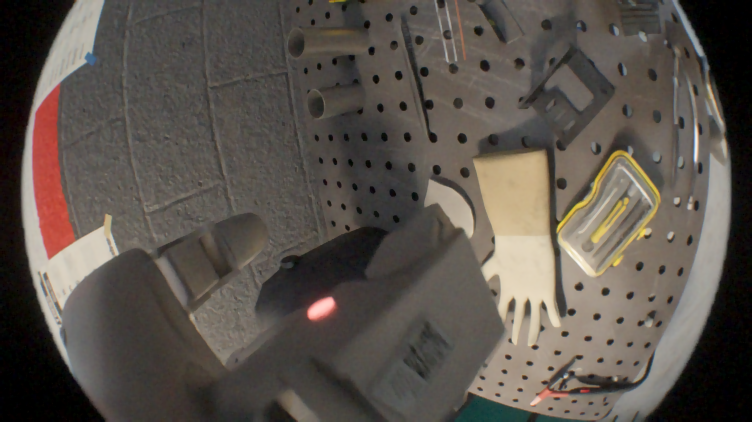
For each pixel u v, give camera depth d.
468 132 0.425
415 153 0.504
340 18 0.514
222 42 0.547
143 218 0.473
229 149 0.607
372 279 0.056
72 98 0.281
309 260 0.522
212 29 0.521
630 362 0.277
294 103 0.708
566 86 0.301
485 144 0.412
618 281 0.304
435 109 0.450
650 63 0.192
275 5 0.617
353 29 0.467
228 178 0.613
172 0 0.422
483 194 0.407
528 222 0.371
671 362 0.542
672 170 0.203
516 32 0.317
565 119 0.313
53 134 0.243
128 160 0.436
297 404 0.787
